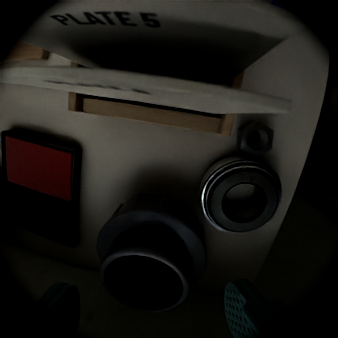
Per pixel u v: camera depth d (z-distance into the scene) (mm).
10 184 205
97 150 195
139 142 187
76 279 232
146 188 202
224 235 209
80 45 77
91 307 198
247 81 160
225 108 65
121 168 198
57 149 185
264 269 302
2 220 220
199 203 200
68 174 191
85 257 243
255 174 155
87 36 65
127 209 149
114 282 145
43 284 210
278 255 343
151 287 161
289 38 144
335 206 539
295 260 331
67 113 186
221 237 210
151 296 151
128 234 140
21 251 250
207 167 188
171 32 54
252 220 168
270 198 160
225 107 61
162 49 72
